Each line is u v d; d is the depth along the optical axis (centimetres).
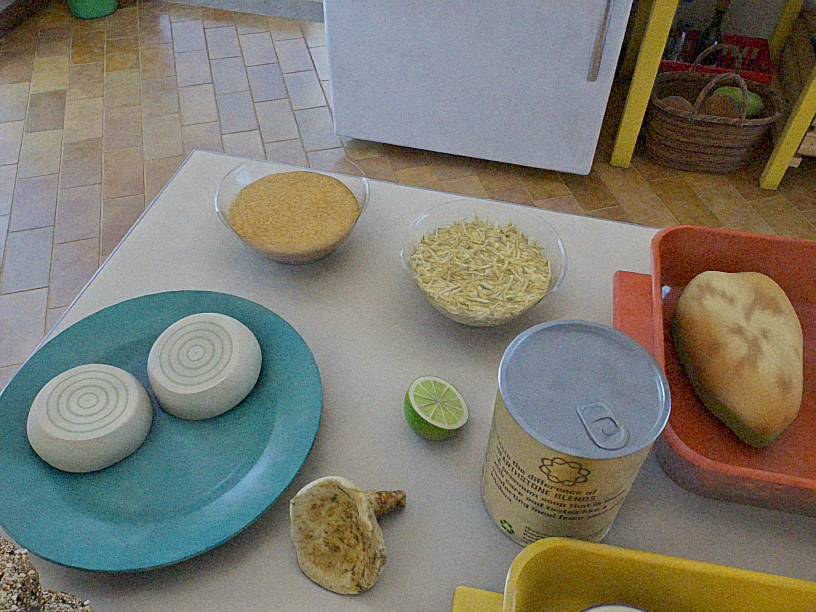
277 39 235.9
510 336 49.6
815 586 33.7
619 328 43.3
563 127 171.5
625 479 33.7
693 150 183.7
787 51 200.6
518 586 33.8
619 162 189.7
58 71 220.2
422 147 186.5
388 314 50.9
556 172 189.4
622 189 184.6
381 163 190.8
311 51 230.8
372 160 191.7
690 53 208.9
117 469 41.6
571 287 52.9
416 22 161.3
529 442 32.2
